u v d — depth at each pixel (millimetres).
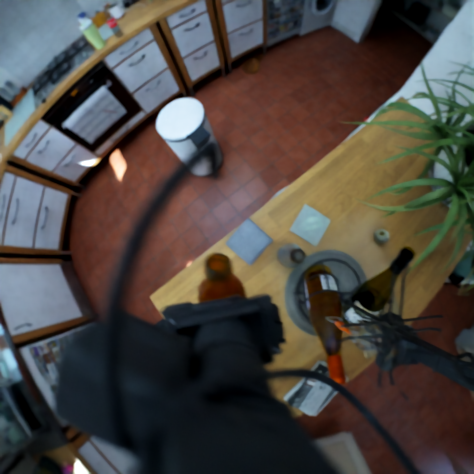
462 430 924
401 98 654
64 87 892
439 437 966
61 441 524
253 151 1631
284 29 1621
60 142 1179
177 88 1579
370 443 1090
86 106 1084
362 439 1112
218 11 1113
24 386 593
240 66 1815
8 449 429
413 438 1026
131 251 55
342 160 633
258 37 1552
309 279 478
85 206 1717
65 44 974
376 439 1092
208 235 1552
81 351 61
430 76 489
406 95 641
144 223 60
